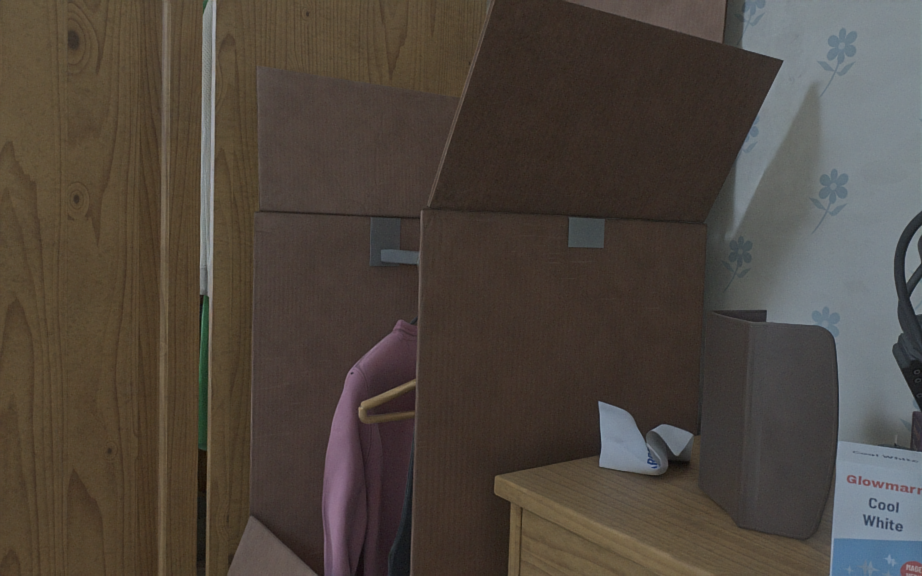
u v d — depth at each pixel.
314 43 1.346
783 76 1.037
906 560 0.514
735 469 0.706
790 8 1.027
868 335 0.946
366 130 1.327
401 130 1.368
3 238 1.095
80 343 1.173
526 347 0.890
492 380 0.865
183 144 1.255
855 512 0.528
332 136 1.290
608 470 0.857
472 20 1.536
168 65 1.231
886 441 0.929
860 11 0.950
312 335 1.279
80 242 1.163
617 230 0.963
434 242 0.806
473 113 0.762
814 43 1.000
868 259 0.945
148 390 1.249
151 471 1.263
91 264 1.175
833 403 0.653
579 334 0.937
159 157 1.239
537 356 0.901
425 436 0.816
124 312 1.212
